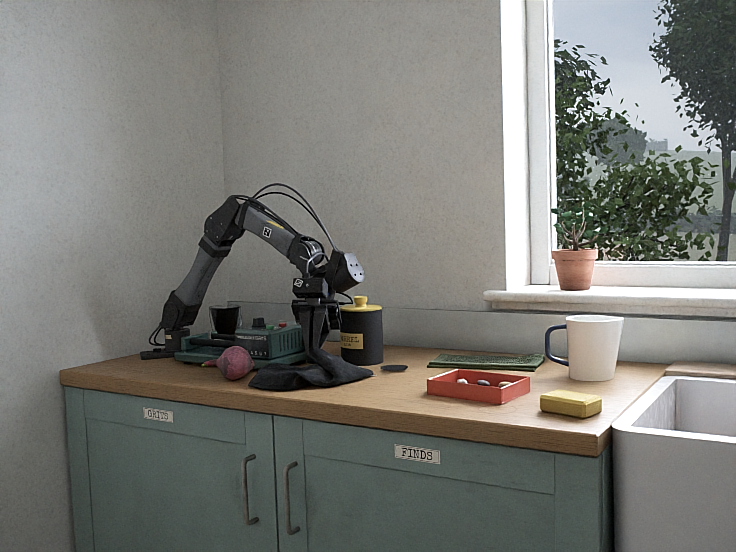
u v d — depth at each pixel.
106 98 1.998
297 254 1.777
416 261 2.054
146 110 2.112
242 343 1.776
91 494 1.860
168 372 1.797
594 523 1.218
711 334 1.659
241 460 1.599
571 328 1.585
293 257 1.783
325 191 2.187
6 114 1.759
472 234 1.965
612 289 1.876
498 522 1.308
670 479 1.183
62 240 1.892
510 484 1.287
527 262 2.049
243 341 1.774
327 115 2.163
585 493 1.221
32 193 1.820
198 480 1.668
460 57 1.944
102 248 1.995
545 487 1.255
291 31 2.204
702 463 1.156
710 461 1.150
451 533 1.357
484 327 1.933
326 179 2.182
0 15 1.741
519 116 1.988
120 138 2.038
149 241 2.129
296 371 1.574
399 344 2.064
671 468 1.181
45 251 1.852
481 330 1.938
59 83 1.877
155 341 2.059
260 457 1.566
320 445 1.485
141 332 2.109
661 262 1.903
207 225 1.900
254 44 2.276
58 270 1.884
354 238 2.149
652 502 1.200
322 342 1.702
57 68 1.871
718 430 1.535
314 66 2.173
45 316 1.854
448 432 1.327
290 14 2.201
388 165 2.075
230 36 2.321
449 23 1.951
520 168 1.998
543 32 1.996
